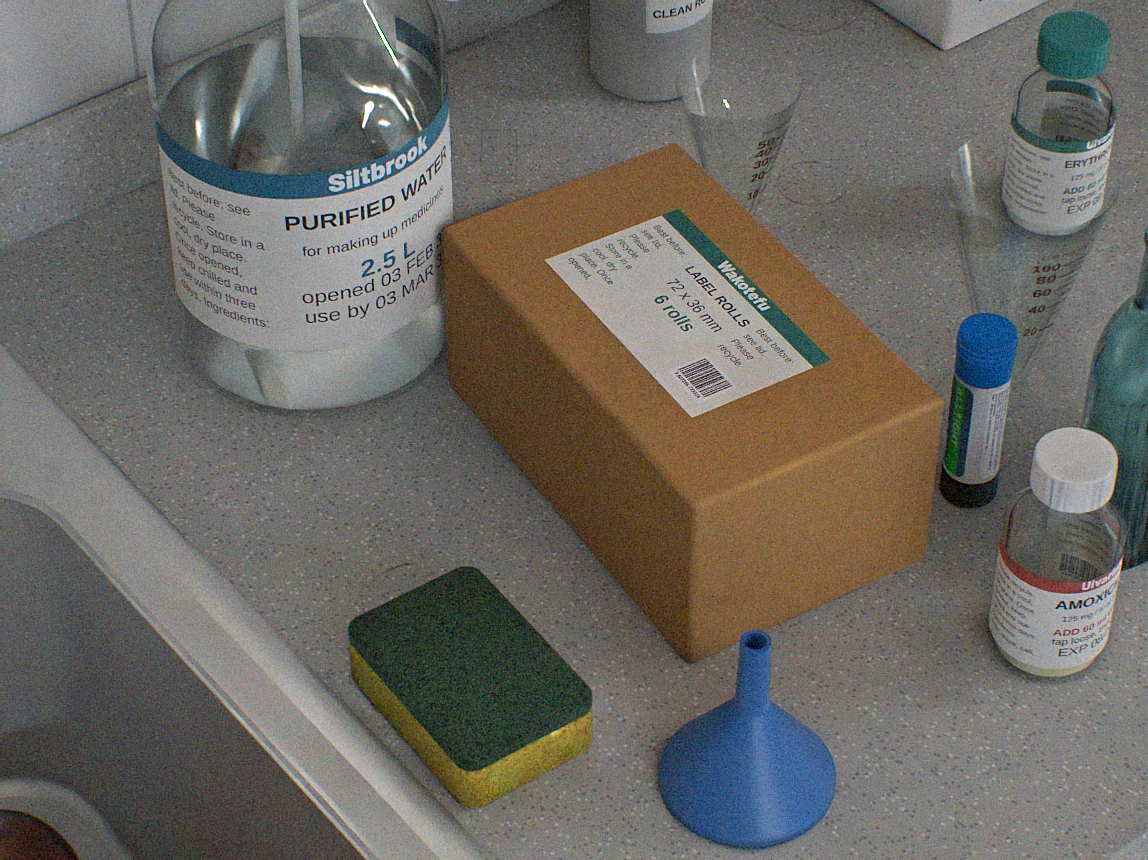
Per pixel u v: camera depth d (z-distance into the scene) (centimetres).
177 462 130.8
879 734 118.9
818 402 119.7
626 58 149.4
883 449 119.5
